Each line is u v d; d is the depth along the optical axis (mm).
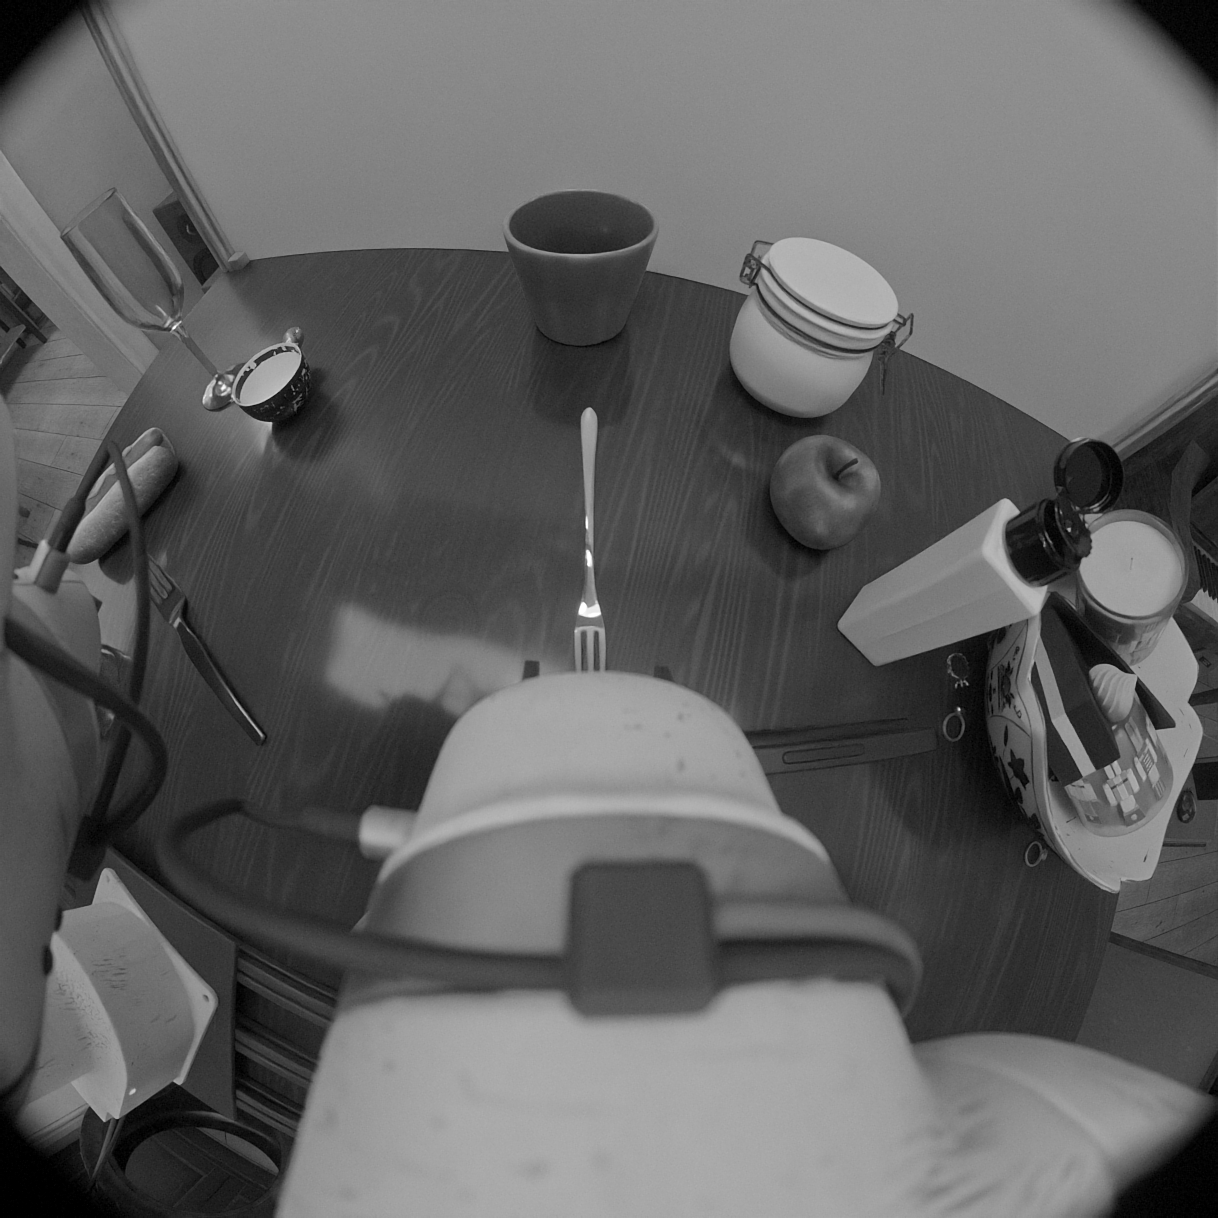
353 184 300
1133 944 410
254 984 177
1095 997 400
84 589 91
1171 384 224
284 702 251
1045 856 231
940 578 184
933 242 254
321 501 292
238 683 252
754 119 213
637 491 303
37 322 1582
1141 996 314
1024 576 146
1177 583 155
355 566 279
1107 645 197
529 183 301
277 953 202
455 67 196
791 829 54
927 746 206
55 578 70
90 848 56
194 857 213
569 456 309
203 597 266
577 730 81
